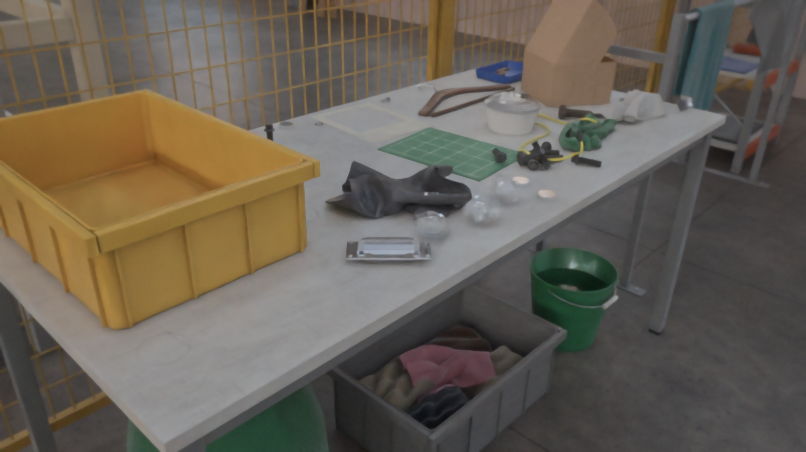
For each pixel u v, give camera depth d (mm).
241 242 1074
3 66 5320
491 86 2129
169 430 795
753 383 2069
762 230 3003
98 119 1407
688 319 2370
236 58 5706
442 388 1820
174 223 951
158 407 829
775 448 1829
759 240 2916
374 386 1852
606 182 1488
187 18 7299
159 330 970
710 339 2267
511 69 2371
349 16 7595
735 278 2627
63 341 951
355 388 1701
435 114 1877
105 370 889
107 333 961
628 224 3031
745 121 3492
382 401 1650
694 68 2258
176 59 5635
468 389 1889
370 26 7090
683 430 1883
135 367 896
